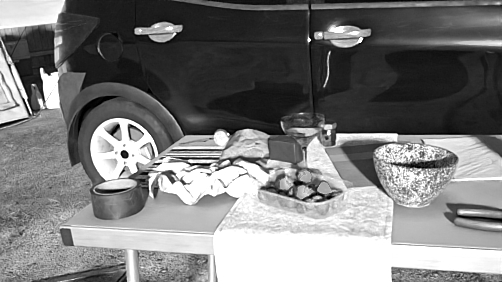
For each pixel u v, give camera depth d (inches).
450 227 34.13
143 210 41.02
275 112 103.19
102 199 39.32
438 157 39.15
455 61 90.01
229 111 105.87
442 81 91.92
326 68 96.51
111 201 39.29
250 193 40.71
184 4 102.68
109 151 122.52
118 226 38.49
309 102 100.20
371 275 33.13
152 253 95.43
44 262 96.07
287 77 99.43
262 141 52.96
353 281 33.63
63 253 98.94
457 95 92.14
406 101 94.89
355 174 43.93
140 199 40.89
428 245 32.16
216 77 103.35
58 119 215.77
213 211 39.73
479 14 87.79
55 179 141.50
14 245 104.01
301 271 34.49
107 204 39.37
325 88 97.95
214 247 35.82
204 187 42.35
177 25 101.78
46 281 88.63
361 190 40.92
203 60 102.74
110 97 123.11
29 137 189.81
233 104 104.92
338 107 98.77
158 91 107.01
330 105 99.02
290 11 96.72
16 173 149.48
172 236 36.95
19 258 98.42
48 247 101.92
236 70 101.66
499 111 91.41
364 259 32.97
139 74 107.46
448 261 31.94
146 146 116.81
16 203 126.40
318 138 55.63
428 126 96.02
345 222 35.71
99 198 39.40
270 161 49.55
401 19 91.14
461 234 33.10
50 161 158.29
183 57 103.66
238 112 105.42
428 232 33.72
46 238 105.95
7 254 100.43
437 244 32.13
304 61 97.38
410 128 97.06
